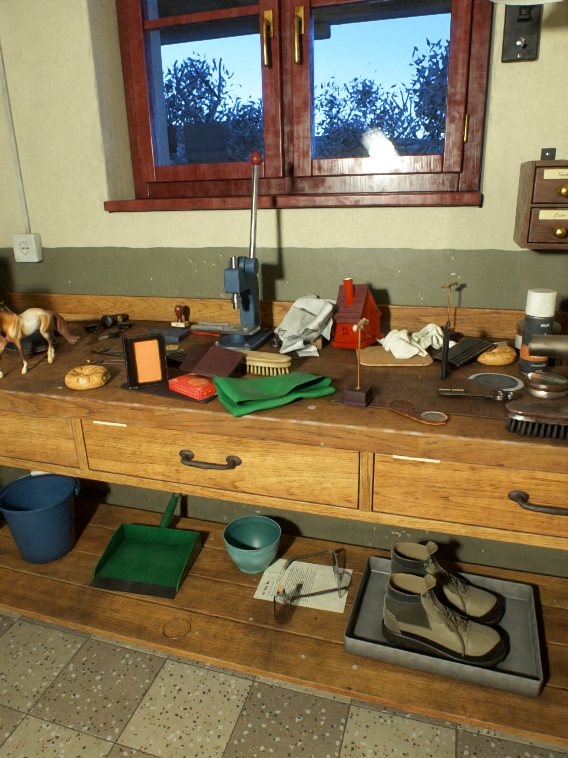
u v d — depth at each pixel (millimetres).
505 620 1291
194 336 1391
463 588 1292
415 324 1347
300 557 1493
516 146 1178
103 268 1595
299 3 1310
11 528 1502
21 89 1484
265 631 1288
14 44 1445
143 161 1568
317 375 1080
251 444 964
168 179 1563
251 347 1221
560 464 770
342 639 1258
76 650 1478
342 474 929
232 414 903
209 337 1377
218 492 1022
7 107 1504
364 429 845
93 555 1577
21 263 1678
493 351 1140
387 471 902
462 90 1270
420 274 1332
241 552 1422
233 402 927
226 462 994
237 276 1193
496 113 1168
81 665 1430
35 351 1267
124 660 1444
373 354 1183
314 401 951
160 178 1569
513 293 1283
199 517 1805
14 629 1554
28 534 1491
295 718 1270
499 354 1094
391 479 904
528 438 790
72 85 1436
